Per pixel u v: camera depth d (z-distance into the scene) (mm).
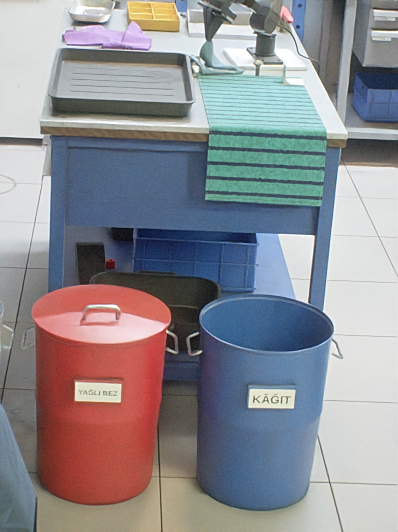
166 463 3530
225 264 4144
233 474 3310
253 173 3451
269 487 3311
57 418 3255
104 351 3152
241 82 3836
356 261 4931
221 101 3634
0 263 4741
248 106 3601
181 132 3418
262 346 3517
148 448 3346
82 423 3227
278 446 3266
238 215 3565
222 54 4162
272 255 4494
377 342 4291
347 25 5742
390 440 3705
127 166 3510
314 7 6394
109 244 4512
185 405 3833
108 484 3302
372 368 4115
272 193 3471
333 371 4083
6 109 5958
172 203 3550
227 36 4381
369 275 4812
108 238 4563
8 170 5697
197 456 3429
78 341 3141
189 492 3404
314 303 3629
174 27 4418
